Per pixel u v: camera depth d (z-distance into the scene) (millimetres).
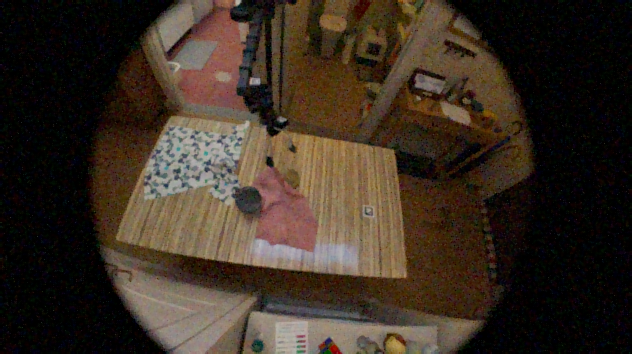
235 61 2421
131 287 432
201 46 2477
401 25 1799
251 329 588
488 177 1991
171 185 906
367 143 2052
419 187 1985
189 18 2405
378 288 1511
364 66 2765
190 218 860
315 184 1027
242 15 867
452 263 1681
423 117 1321
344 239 925
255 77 657
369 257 905
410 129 1838
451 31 1007
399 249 941
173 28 2164
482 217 1901
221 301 584
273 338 586
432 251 1706
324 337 607
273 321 608
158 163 942
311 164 1076
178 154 981
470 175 1991
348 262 882
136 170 1621
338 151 1140
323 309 1394
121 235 771
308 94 2327
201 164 956
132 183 1565
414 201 1904
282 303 1374
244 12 877
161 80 1621
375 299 1471
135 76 1349
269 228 890
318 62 2639
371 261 898
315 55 2706
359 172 1099
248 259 827
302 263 852
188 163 968
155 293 468
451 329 612
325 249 892
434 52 1161
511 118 1464
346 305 1427
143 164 1655
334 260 877
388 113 1643
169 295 497
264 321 604
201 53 2408
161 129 1838
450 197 1993
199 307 456
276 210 930
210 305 507
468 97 1409
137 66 1334
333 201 1000
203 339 265
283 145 1103
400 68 1308
